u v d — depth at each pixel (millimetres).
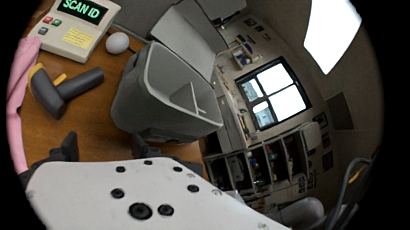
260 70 1979
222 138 1404
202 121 201
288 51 1453
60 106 67
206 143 2017
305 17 526
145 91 116
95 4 86
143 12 253
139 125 159
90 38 128
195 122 193
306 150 954
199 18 252
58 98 63
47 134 50
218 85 1556
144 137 182
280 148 1417
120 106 131
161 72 254
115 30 238
